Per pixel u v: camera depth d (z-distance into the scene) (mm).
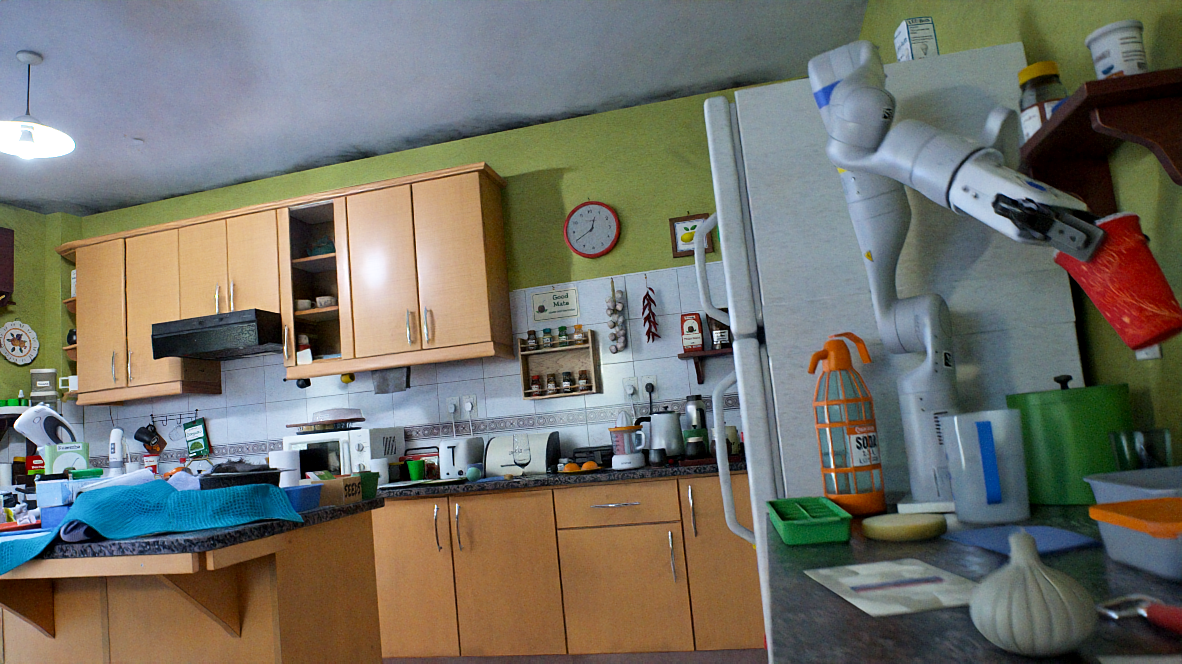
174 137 3436
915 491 1179
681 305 3473
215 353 3584
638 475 2843
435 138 3779
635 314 3519
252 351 3770
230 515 1690
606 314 3552
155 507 1708
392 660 3100
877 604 660
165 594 1755
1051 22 1305
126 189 4011
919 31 1452
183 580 1552
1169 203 1013
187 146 3552
